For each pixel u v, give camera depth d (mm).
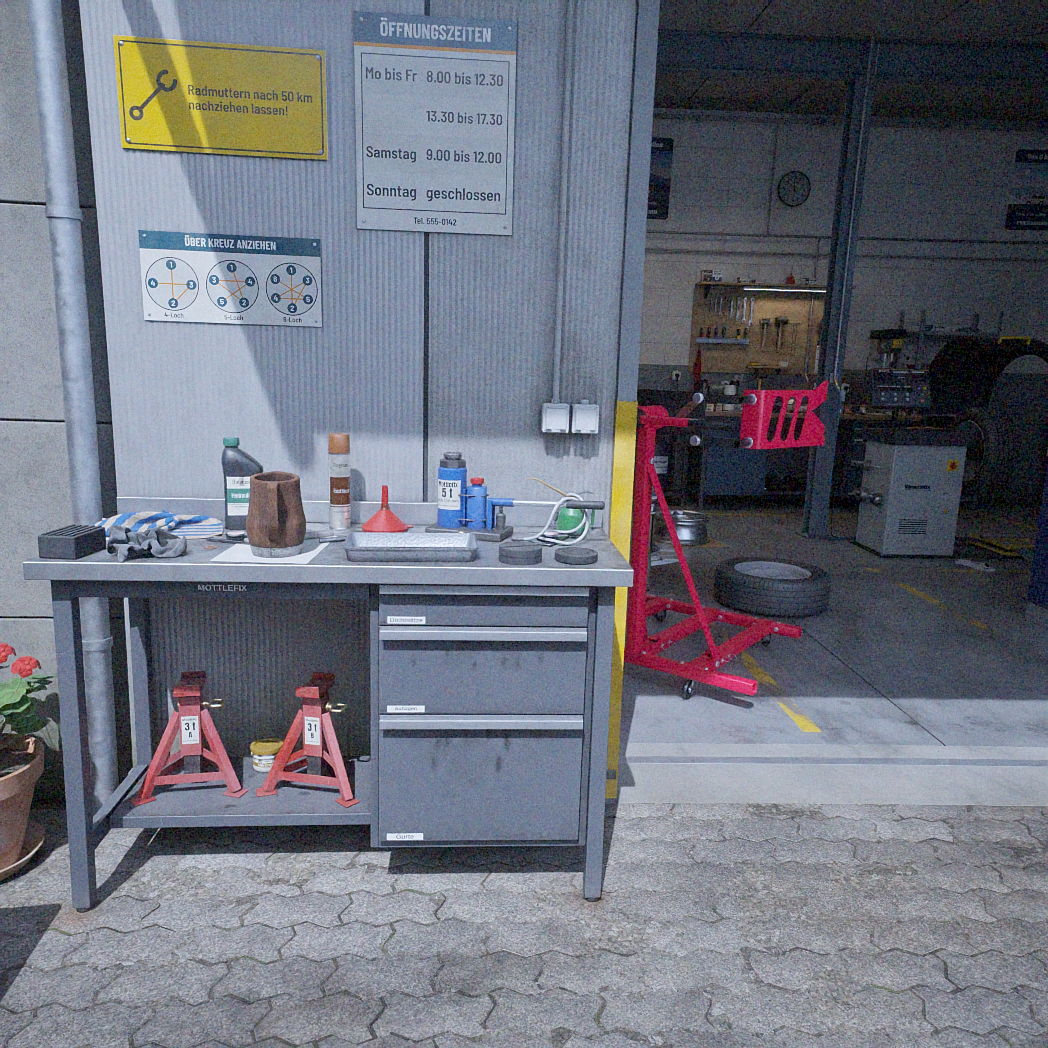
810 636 4208
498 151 2185
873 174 7971
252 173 2167
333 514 2219
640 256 2250
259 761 2327
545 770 2015
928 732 3152
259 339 2246
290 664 2420
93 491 2224
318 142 2156
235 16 2098
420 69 2138
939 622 4517
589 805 2039
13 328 2231
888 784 2737
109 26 2088
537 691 1976
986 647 4134
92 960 1862
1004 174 8046
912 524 6029
